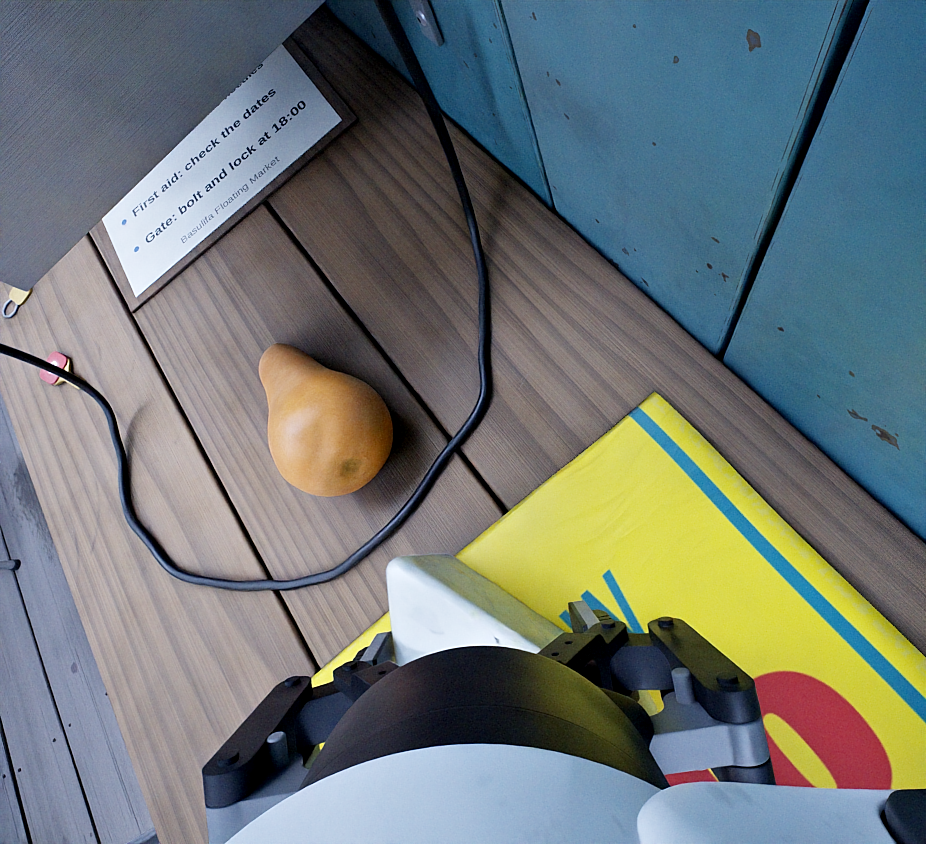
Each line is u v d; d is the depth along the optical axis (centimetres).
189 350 38.8
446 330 32.6
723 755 12.5
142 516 36.4
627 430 27.6
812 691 22.5
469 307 32.5
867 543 23.5
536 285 31.5
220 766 12.9
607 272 30.3
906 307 14.4
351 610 30.1
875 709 21.7
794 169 14.8
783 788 5.5
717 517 25.2
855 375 18.8
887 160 11.7
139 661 33.6
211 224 40.8
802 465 25.0
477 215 34.0
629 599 25.6
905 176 11.6
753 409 26.3
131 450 38.2
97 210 24.7
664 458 26.6
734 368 27.5
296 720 17.2
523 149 29.8
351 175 38.1
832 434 23.6
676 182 19.4
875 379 17.9
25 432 42.1
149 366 39.6
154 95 22.7
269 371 31.4
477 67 26.8
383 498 31.2
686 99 15.7
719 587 24.5
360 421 26.9
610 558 26.3
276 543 32.7
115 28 20.3
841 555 23.7
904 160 11.3
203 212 41.4
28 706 142.8
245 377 36.6
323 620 30.5
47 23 19.1
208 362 38.0
